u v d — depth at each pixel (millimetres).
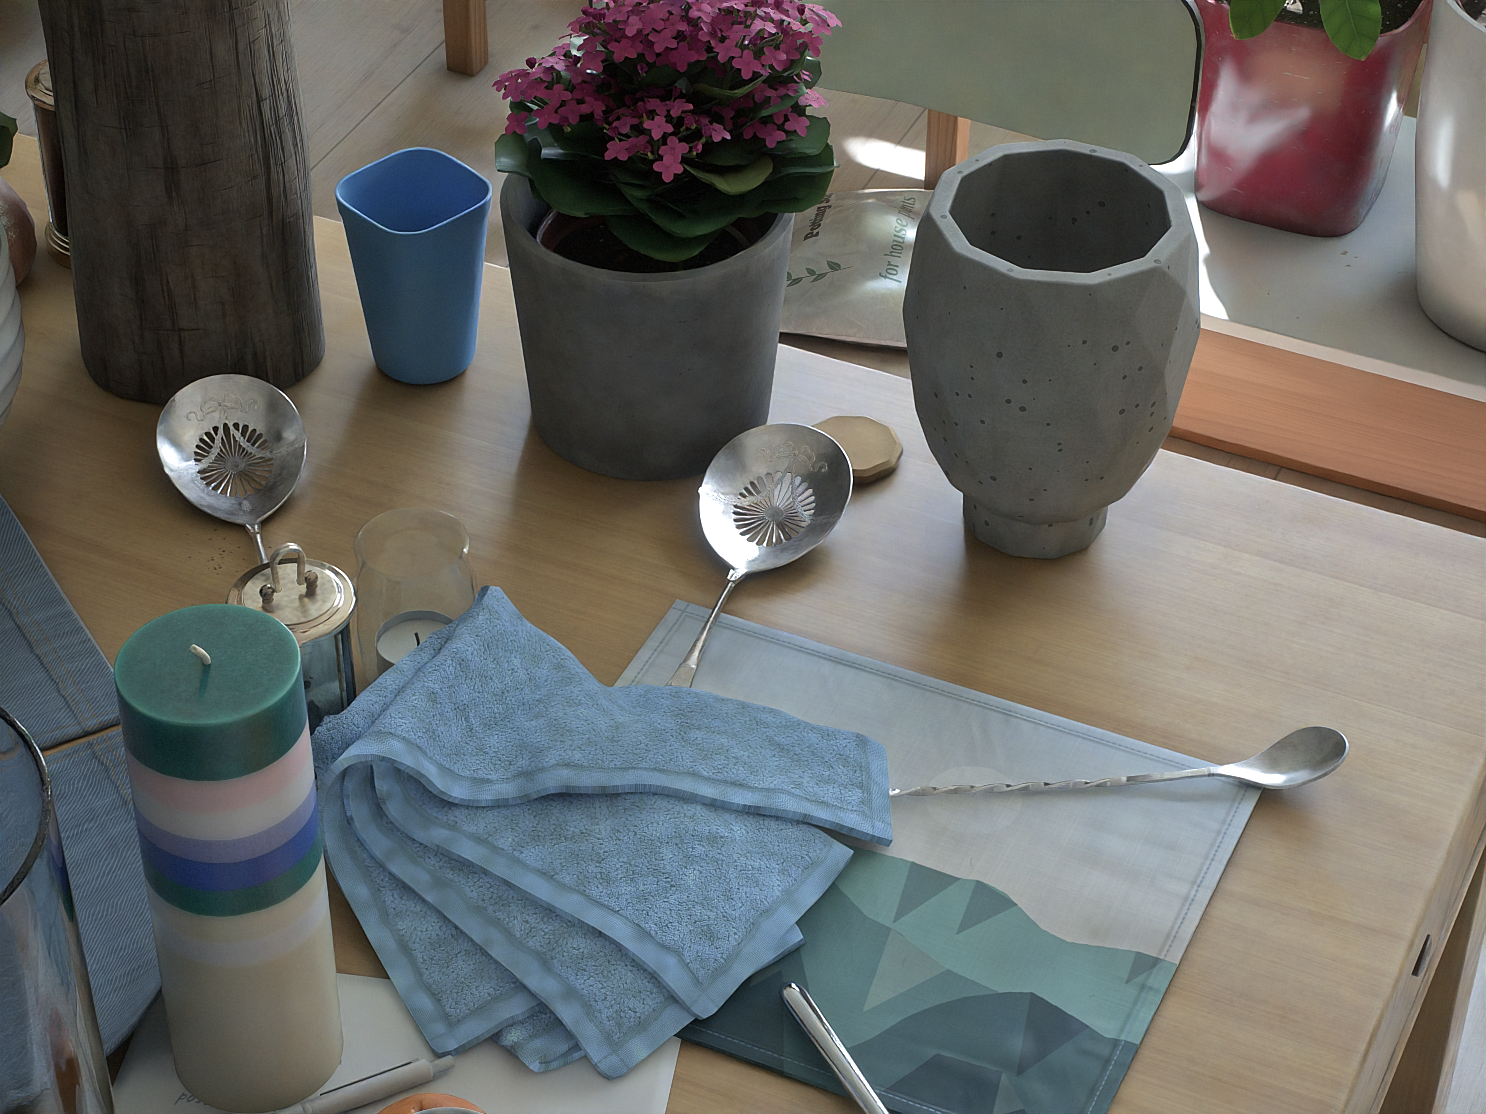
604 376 1473
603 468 1515
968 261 1363
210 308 1521
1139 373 1380
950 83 1912
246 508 1494
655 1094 1228
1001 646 1429
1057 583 1462
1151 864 1321
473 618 1342
